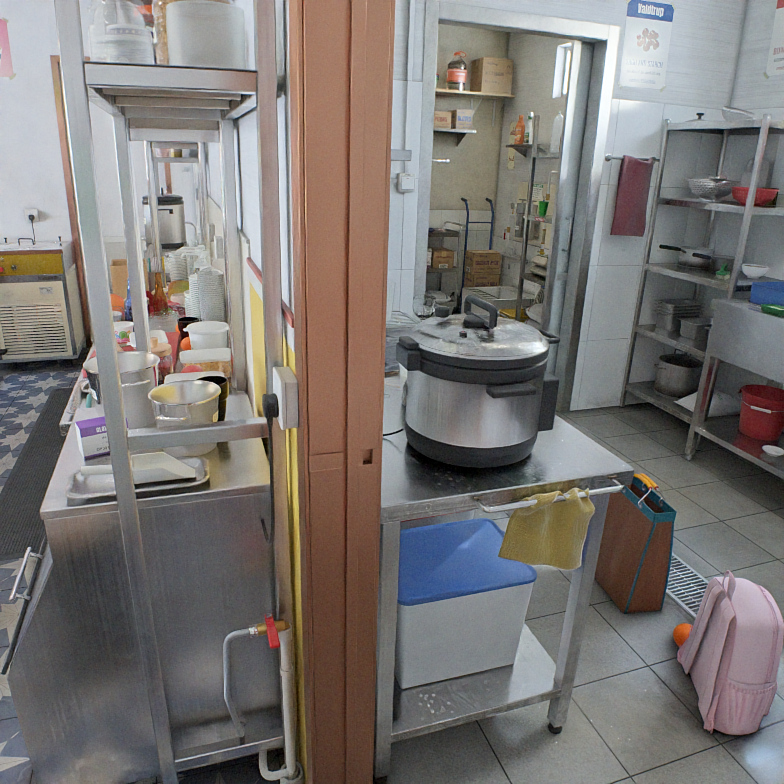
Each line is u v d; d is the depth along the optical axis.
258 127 0.950
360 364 0.985
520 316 5.122
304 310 0.931
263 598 1.326
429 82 2.912
